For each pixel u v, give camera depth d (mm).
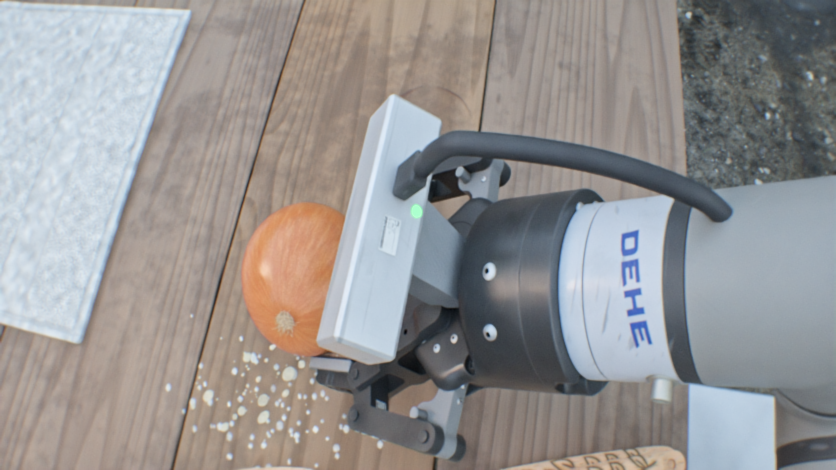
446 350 272
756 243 177
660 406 387
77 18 540
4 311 424
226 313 424
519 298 227
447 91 491
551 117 478
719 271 183
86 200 460
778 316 170
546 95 486
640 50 503
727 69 1439
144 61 513
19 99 505
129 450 387
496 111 482
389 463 381
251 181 465
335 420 393
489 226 249
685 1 1530
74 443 389
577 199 239
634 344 206
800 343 168
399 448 384
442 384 270
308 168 467
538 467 365
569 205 233
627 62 498
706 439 505
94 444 389
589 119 476
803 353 168
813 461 211
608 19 517
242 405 398
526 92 488
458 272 259
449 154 198
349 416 297
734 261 180
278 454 385
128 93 499
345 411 395
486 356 245
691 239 192
